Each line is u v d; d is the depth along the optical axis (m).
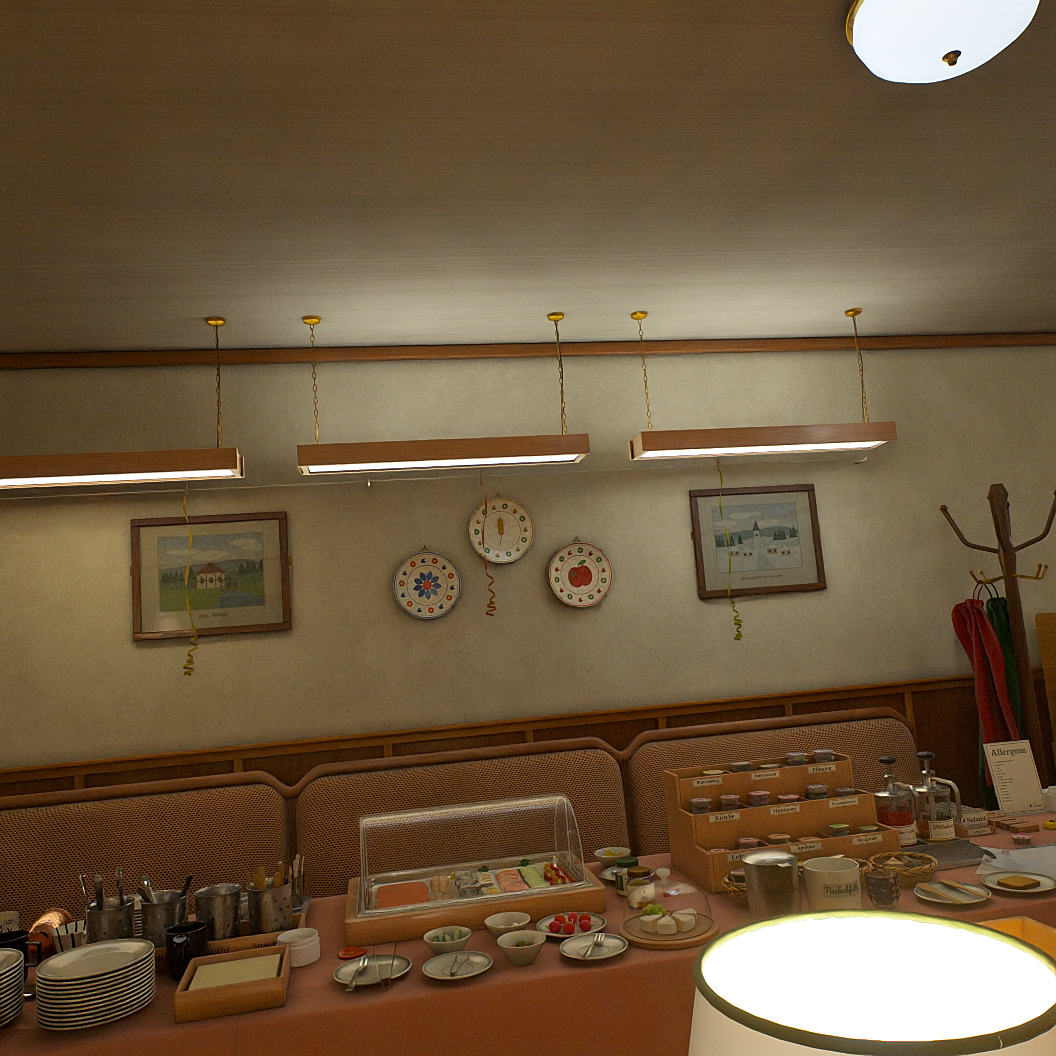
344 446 2.800
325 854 2.814
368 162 2.003
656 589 3.320
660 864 2.496
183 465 2.708
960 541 3.566
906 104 1.943
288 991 1.779
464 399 3.292
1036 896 1.986
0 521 2.960
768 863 1.909
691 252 2.634
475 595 3.200
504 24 1.586
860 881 2.105
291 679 3.051
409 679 3.119
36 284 2.494
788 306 3.166
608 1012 1.759
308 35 1.574
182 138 1.853
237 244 2.350
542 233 2.429
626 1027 1.763
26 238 2.226
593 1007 1.753
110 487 3.035
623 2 1.554
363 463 2.808
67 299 2.612
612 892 2.269
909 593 3.496
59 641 2.941
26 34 1.516
